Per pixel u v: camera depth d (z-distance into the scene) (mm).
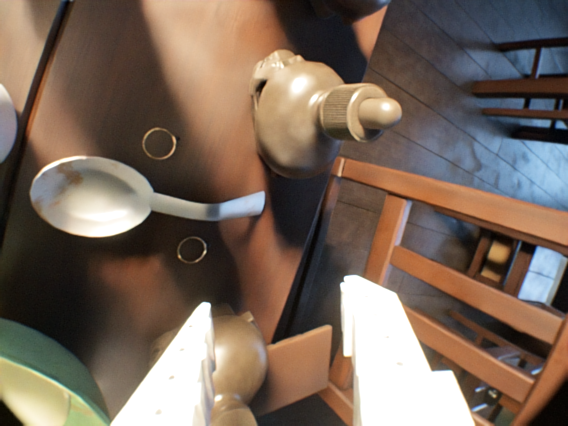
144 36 168
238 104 199
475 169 1606
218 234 209
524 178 1908
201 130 192
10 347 111
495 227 1221
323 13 205
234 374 156
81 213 165
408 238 1443
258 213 215
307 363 258
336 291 1291
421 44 1270
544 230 317
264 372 172
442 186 427
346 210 1237
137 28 166
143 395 63
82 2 151
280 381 248
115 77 165
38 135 153
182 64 180
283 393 253
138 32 166
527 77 1710
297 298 631
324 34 218
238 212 190
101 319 183
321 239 624
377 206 1312
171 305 202
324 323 1294
